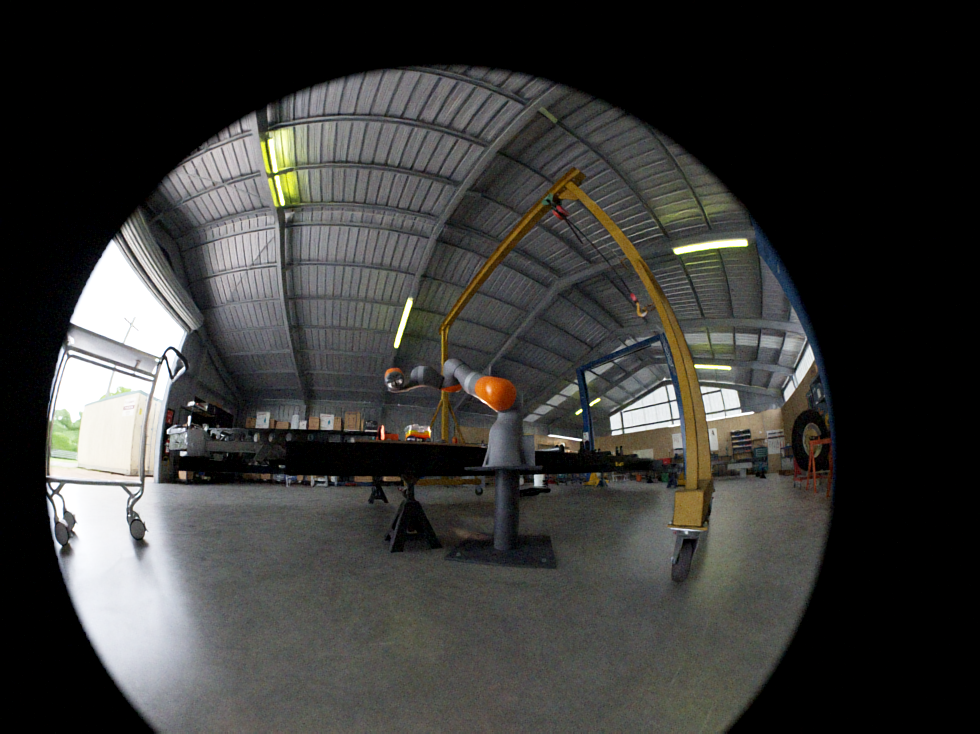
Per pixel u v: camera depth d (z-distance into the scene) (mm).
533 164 934
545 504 2557
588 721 118
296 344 4870
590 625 361
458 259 3402
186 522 808
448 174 1387
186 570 374
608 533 1071
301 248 2492
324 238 2451
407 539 1042
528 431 11053
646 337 4543
